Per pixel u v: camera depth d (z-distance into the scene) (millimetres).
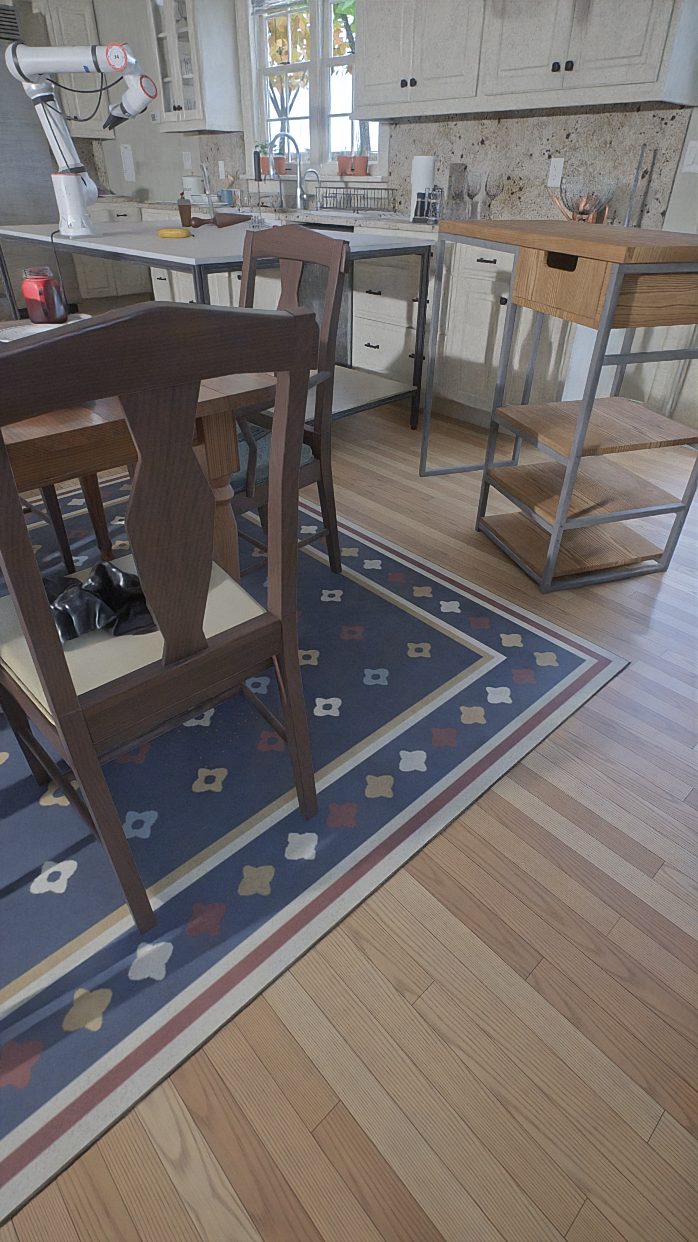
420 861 1229
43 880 1180
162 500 759
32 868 1200
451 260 3036
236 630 1012
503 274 2866
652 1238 795
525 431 1960
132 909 1059
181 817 1299
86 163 5956
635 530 2407
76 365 594
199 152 5008
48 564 2131
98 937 1093
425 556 2220
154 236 2796
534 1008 1014
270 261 2300
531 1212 813
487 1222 805
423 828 1285
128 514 741
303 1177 839
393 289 3353
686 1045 973
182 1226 798
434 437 3241
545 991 1035
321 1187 831
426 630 1848
